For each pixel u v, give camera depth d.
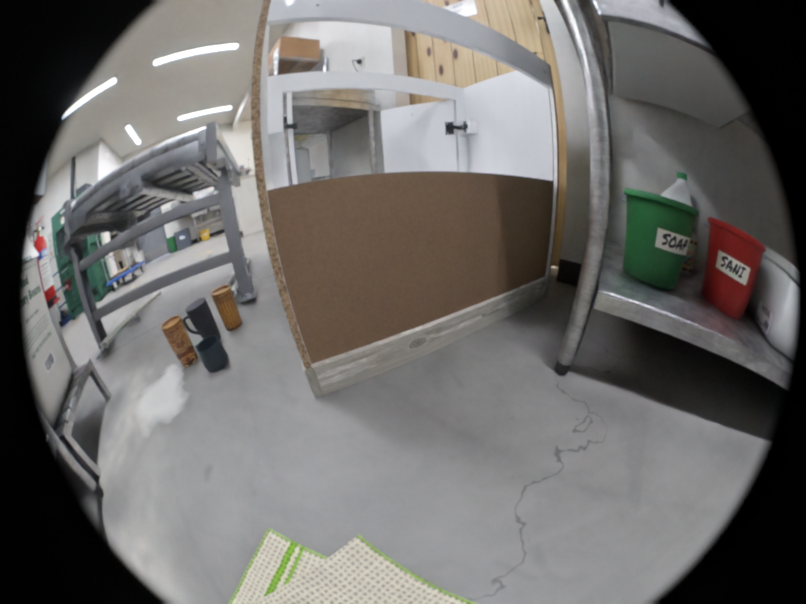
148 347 0.585
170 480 0.203
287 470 0.304
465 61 0.846
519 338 0.599
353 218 0.387
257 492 0.254
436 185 0.439
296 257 0.363
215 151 0.612
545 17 0.406
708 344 0.181
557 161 0.581
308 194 0.335
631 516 0.142
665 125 0.332
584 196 0.702
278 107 0.514
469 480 0.292
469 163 0.913
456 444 0.355
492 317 0.658
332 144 1.604
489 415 0.401
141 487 0.143
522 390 0.443
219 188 0.719
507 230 0.583
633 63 0.170
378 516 0.247
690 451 0.162
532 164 0.663
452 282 0.550
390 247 0.442
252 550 0.157
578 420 0.347
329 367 0.453
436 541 0.209
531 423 0.368
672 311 0.249
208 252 2.382
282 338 0.662
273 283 1.090
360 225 0.398
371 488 0.289
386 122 0.901
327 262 0.393
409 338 0.529
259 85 0.212
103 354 0.441
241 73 2.019
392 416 0.419
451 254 0.519
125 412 0.287
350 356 0.469
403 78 0.649
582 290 0.371
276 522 0.214
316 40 1.108
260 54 0.184
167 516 0.130
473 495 0.268
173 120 2.184
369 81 0.605
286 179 0.627
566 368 0.445
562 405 0.388
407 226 0.443
